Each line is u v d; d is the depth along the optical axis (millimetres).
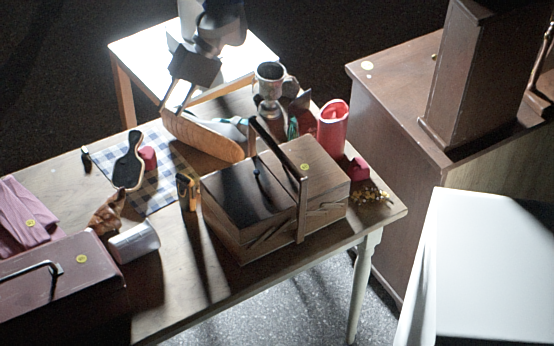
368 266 2568
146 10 3626
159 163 2256
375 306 3061
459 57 2134
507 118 2439
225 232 2104
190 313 2037
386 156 2572
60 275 1851
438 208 2206
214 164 2294
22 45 3377
